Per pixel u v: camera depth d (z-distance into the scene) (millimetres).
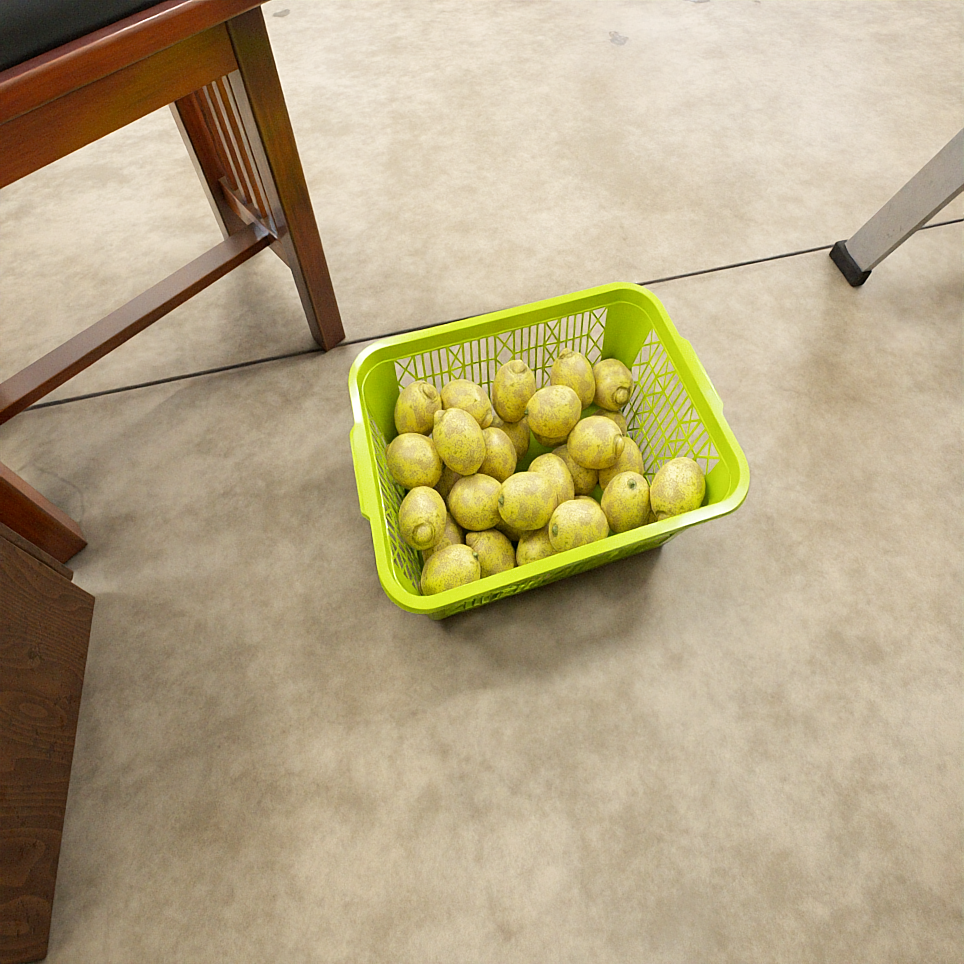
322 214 1279
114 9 571
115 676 793
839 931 657
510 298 1150
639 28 1698
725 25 1706
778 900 671
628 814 713
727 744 752
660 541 888
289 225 857
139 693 782
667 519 679
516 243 1231
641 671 797
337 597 849
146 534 898
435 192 1317
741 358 1074
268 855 691
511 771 736
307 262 922
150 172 1356
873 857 691
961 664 802
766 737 756
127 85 606
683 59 1610
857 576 865
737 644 815
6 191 1321
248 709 772
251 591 853
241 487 940
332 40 1665
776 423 1002
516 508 753
